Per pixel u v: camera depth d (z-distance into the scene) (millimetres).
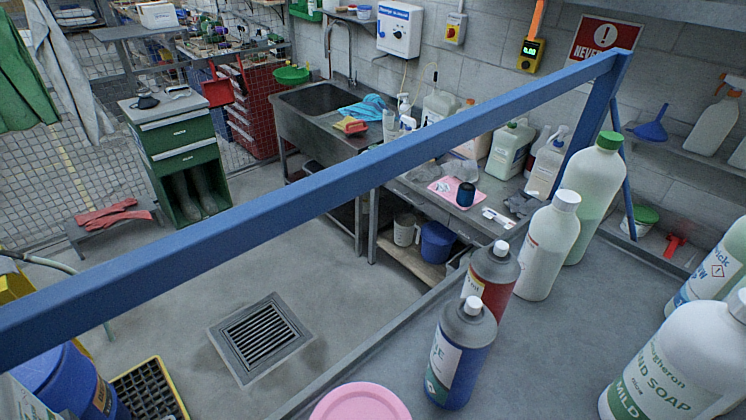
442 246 2245
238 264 2604
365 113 2420
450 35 1967
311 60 3145
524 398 509
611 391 476
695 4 910
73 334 221
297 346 2127
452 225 1836
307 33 3035
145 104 2370
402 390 514
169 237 251
